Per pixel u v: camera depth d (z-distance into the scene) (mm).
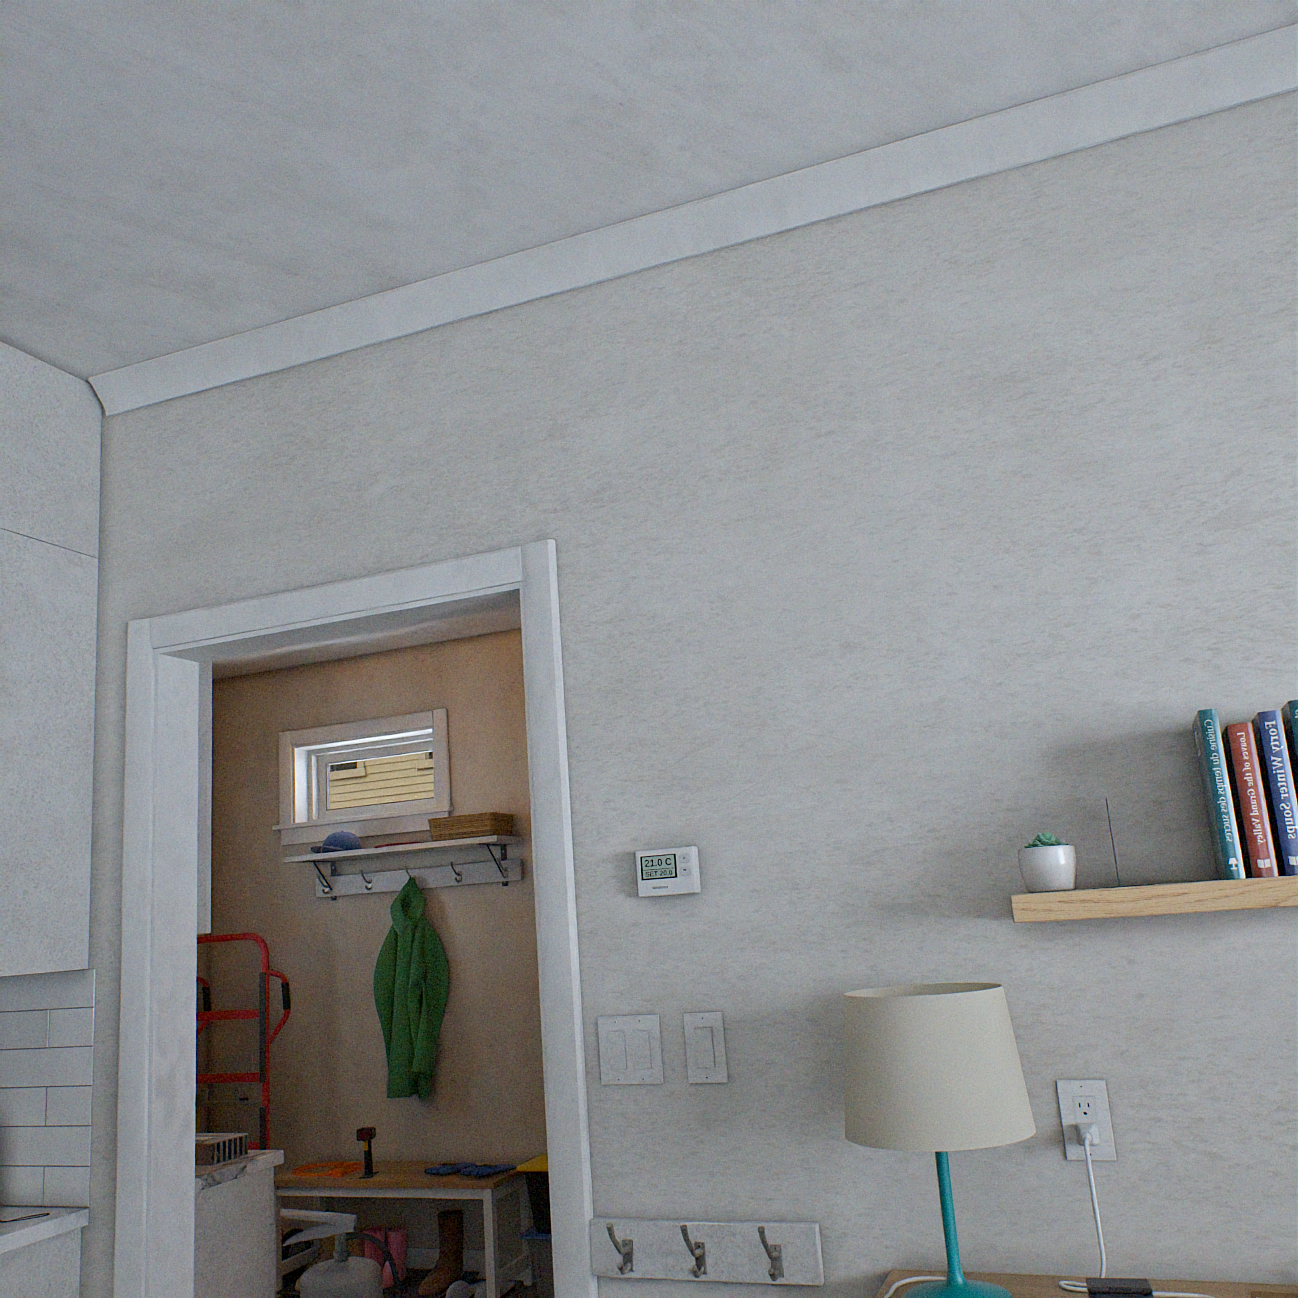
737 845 2089
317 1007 5514
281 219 2230
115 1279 2401
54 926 2513
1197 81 1979
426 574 2404
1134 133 2035
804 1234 1923
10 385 2603
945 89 2002
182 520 2690
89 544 2746
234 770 5915
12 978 2649
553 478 2350
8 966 2399
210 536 2652
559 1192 2091
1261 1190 1719
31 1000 2618
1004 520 2011
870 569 2082
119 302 2475
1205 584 1878
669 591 2217
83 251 2287
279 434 2627
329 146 2034
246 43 1789
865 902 1992
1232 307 1932
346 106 1939
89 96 1876
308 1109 5443
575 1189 2078
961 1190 1865
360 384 2566
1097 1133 1793
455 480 2435
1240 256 1940
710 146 2106
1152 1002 1809
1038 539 1985
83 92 1867
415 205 2216
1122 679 1900
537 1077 5058
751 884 2068
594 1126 2101
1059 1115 1831
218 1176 2884
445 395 2479
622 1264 1986
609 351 2350
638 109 1996
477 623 5301
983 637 1992
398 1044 5138
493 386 2438
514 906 5229
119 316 2530
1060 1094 1831
